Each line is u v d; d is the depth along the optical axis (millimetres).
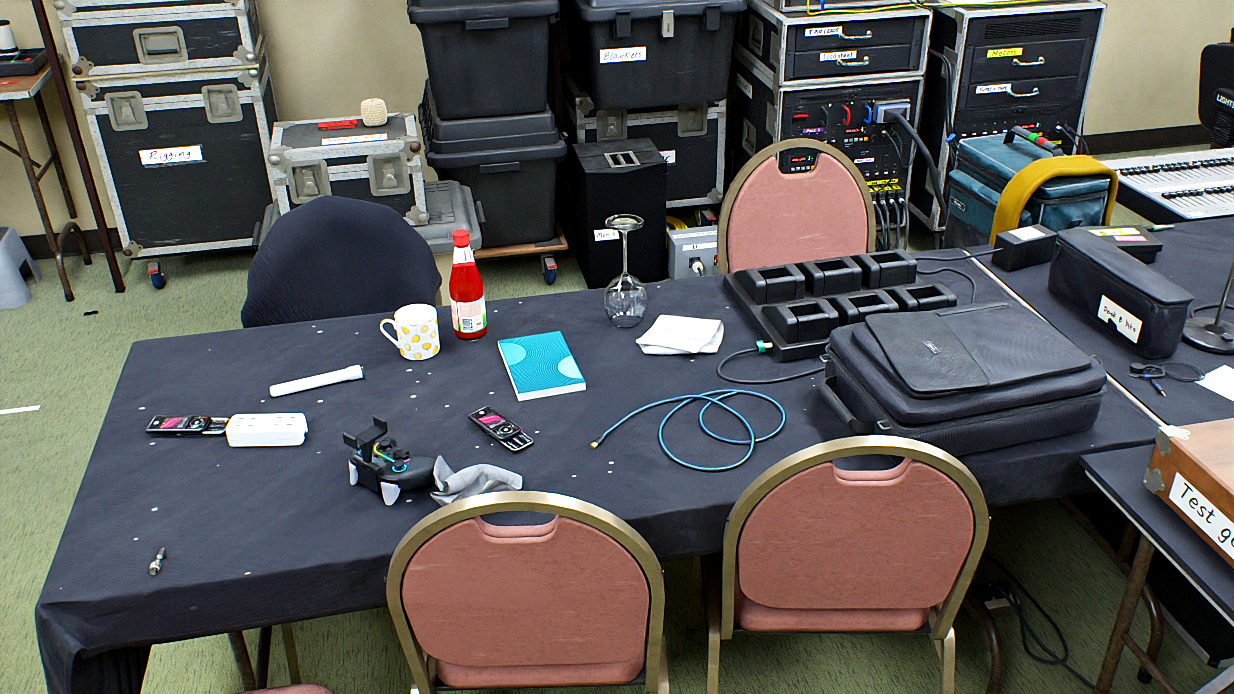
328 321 2222
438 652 1665
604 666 1768
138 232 3845
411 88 4207
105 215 4198
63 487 2956
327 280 2324
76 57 3511
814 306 2108
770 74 3704
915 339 1835
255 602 1589
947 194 3915
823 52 3620
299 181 3149
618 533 1467
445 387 2003
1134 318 2041
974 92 3727
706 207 4289
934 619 1917
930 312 1924
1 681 2358
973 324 1892
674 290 2322
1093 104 4912
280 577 1577
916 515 1617
